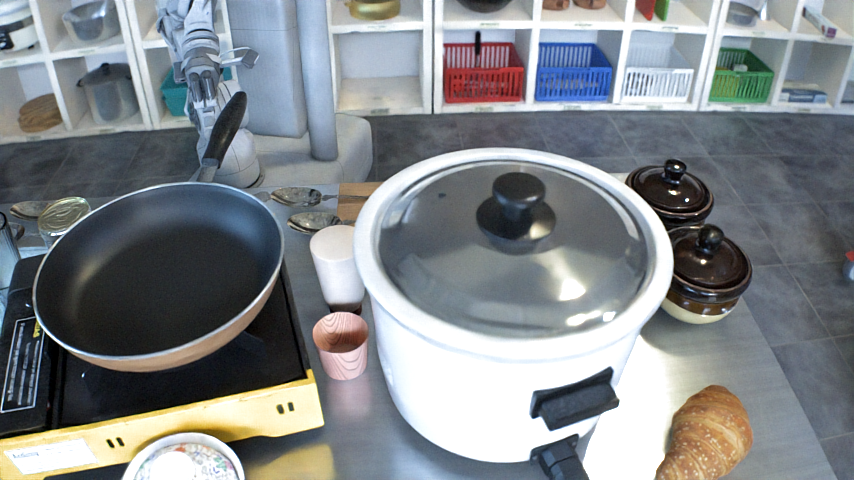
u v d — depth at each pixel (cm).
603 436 63.4
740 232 217.1
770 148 263.4
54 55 244.8
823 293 192.0
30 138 268.0
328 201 94.8
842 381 163.2
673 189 81.7
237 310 61.3
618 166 249.1
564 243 52.3
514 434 53.6
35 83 283.5
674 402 66.4
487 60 300.3
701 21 266.1
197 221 71.1
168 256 67.4
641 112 284.8
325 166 120.9
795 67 310.5
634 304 48.6
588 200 57.5
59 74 253.8
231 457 54.9
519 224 53.3
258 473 59.9
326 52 109.5
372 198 59.2
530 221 53.7
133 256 67.3
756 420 63.9
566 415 48.1
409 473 60.4
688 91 283.6
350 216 91.2
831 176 247.2
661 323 75.6
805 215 225.3
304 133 132.9
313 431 64.0
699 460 56.7
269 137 128.8
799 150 263.0
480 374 48.6
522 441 54.5
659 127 274.4
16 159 256.9
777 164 253.2
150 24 256.2
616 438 63.1
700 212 80.3
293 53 120.6
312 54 108.4
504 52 296.5
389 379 59.0
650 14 257.3
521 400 50.2
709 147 262.2
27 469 53.3
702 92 282.4
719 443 57.0
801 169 250.7
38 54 244.0
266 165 120.8
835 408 156.1
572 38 295.6
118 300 62.0
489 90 277.6
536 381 48.5
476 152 65.4
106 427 53.2
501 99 280.7
